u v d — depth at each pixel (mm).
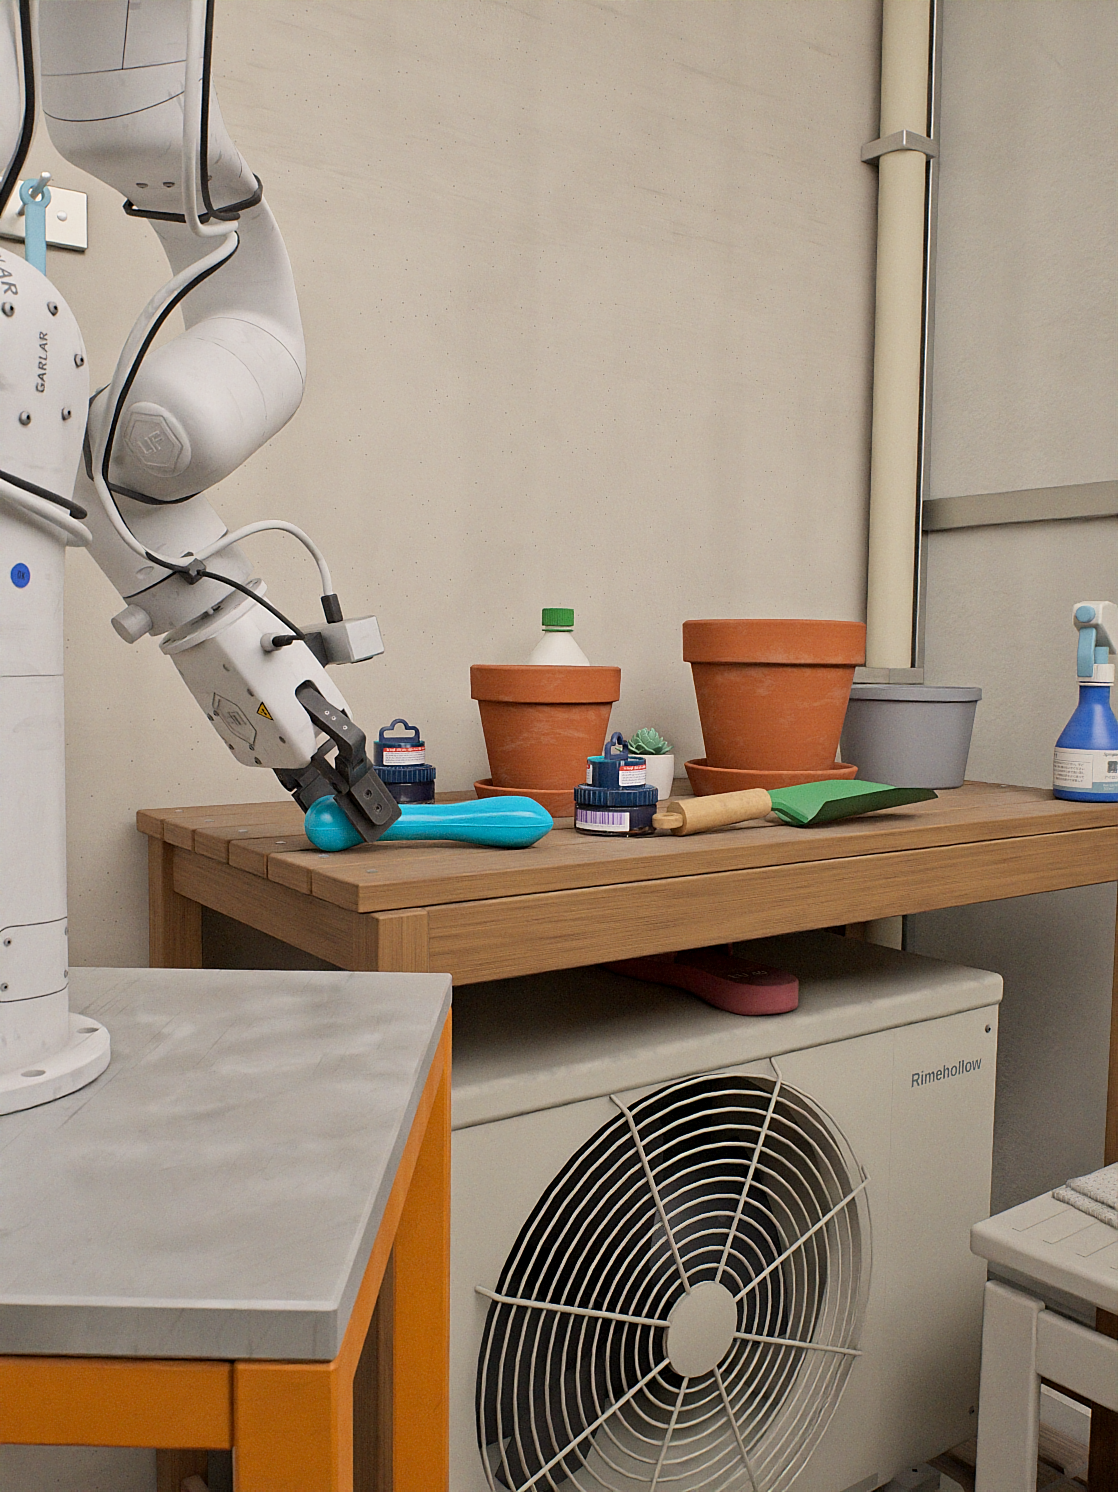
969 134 1489
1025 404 1442
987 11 1464
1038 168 1419
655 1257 1114
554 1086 922
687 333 1378
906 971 1220
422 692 1223
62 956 508
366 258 1161
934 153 1487
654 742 1176
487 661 1262
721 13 1376
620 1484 1139
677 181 1357
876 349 1509
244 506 1111
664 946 875
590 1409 1103
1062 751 1218
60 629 503
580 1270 1132
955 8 1498
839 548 1531
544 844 902
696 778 1190
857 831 989
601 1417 952
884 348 1497
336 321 1148
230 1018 590
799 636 1125
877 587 1516
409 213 1182
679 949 884
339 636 822
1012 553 1462
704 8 1363
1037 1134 1458
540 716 1037
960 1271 1215
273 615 786
